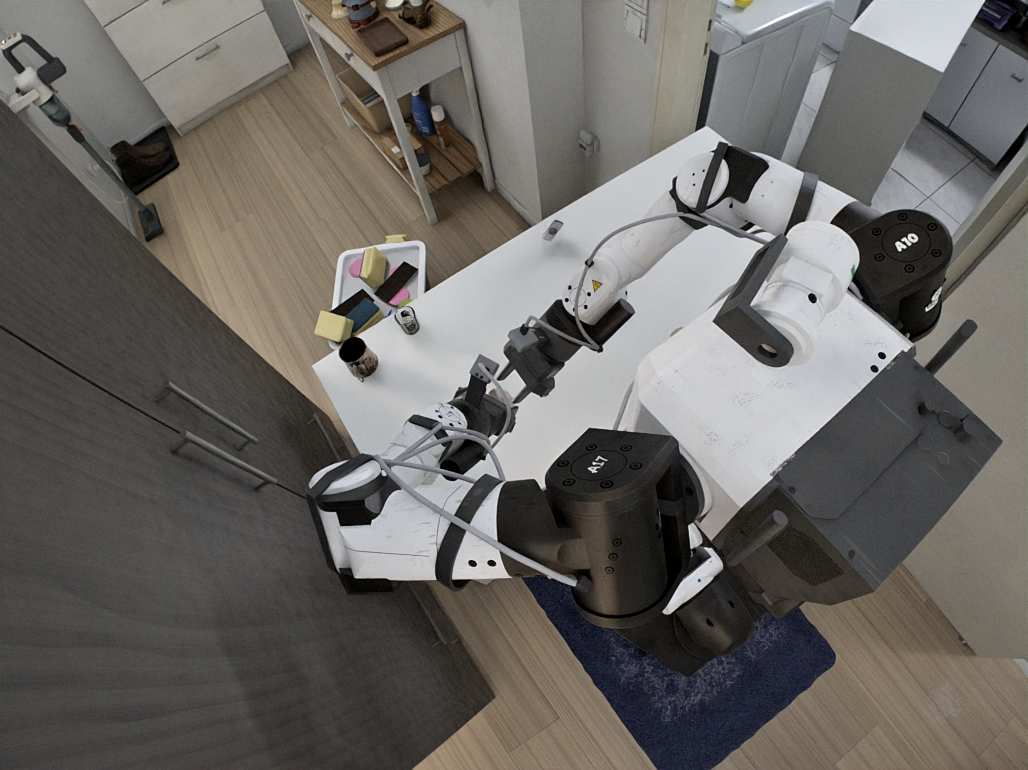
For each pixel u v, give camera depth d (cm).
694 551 138.4
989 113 203.3
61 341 54.2
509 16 142.9
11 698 25.2
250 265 239.1
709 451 46.4
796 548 46.4
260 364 142.1
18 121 68.6
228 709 44.7
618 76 154.3
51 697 27.9
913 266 49.1
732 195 66.6
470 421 86.0
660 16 124.1
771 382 47.3
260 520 81.0
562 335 84.4
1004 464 100.8
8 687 25.5
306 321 221.7
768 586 58.3
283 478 104.0
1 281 47.4
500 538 46.0
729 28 149.0
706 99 164.9
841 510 41.0
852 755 135.6
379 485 53.3
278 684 55.7
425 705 93.8
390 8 173.5
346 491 53.4
